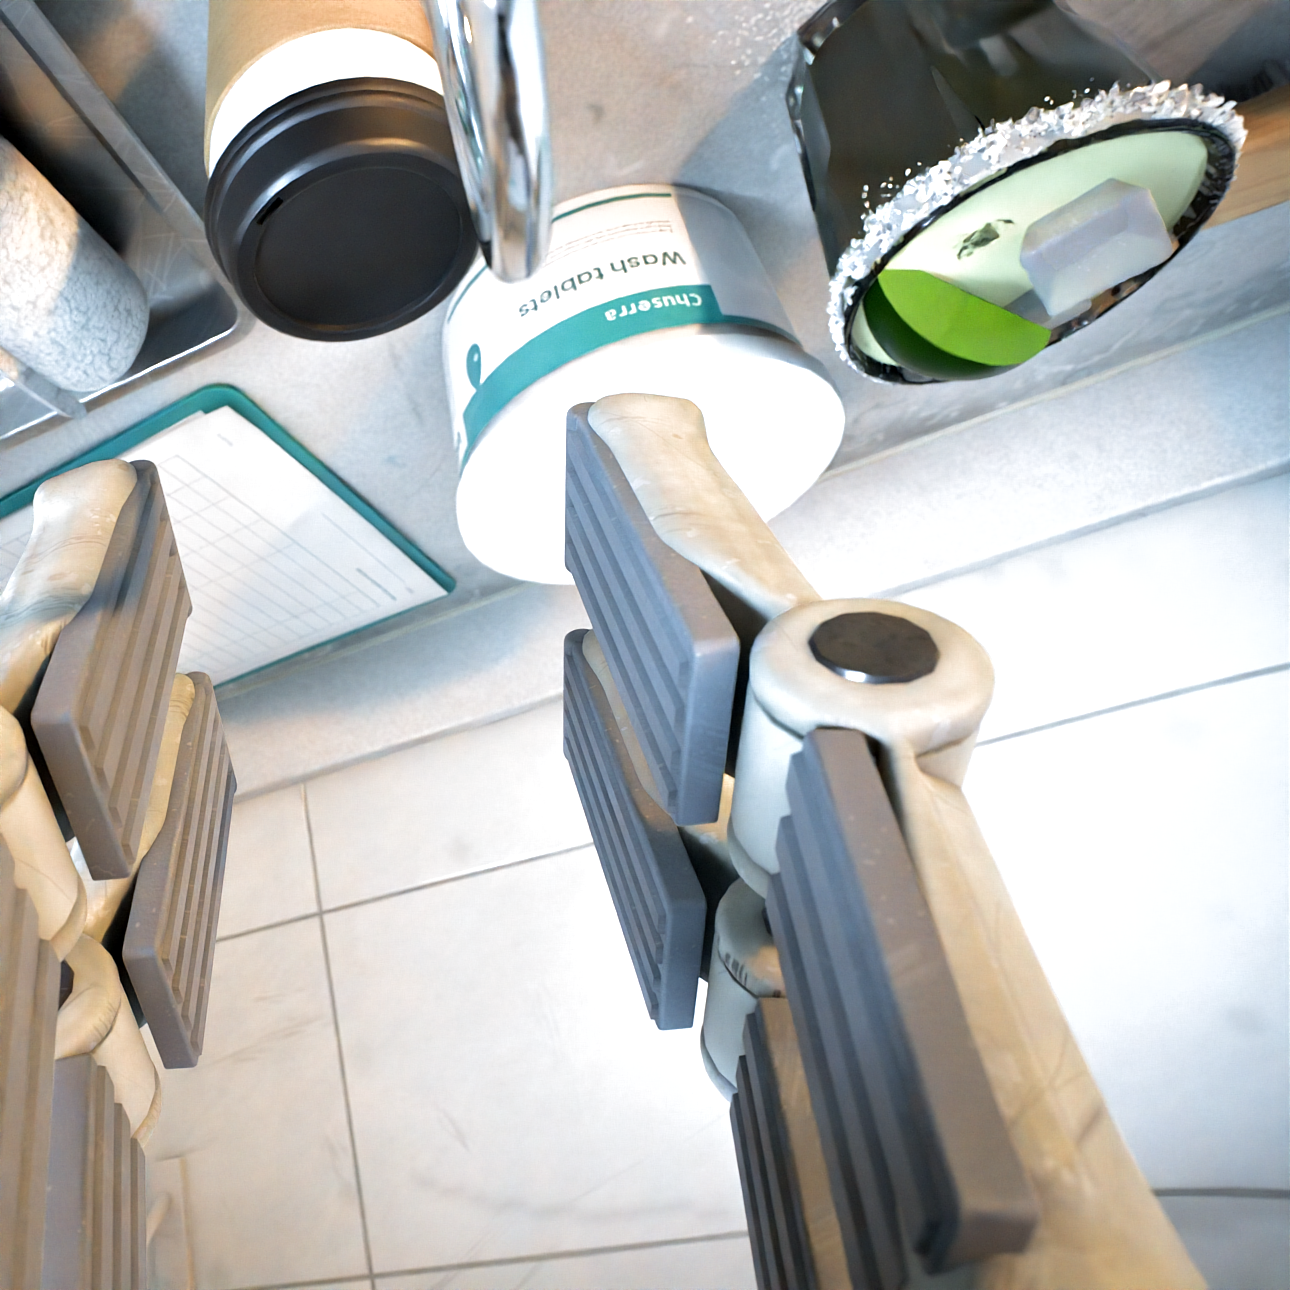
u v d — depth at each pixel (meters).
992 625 0.522
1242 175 0.371
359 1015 0.615
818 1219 0.079
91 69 0.313
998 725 0.508
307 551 0.555
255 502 0.510
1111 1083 0.451
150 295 0.387
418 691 0.642
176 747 0.129
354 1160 0.593
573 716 0.136
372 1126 0.593
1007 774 0.501
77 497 0.115
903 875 0.064
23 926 0.082
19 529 0.504
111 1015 0.102
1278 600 0.474
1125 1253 0.051
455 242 0.253
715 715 0.088
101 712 0.093
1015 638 0.516
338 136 0.223
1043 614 0.513
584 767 0.134
